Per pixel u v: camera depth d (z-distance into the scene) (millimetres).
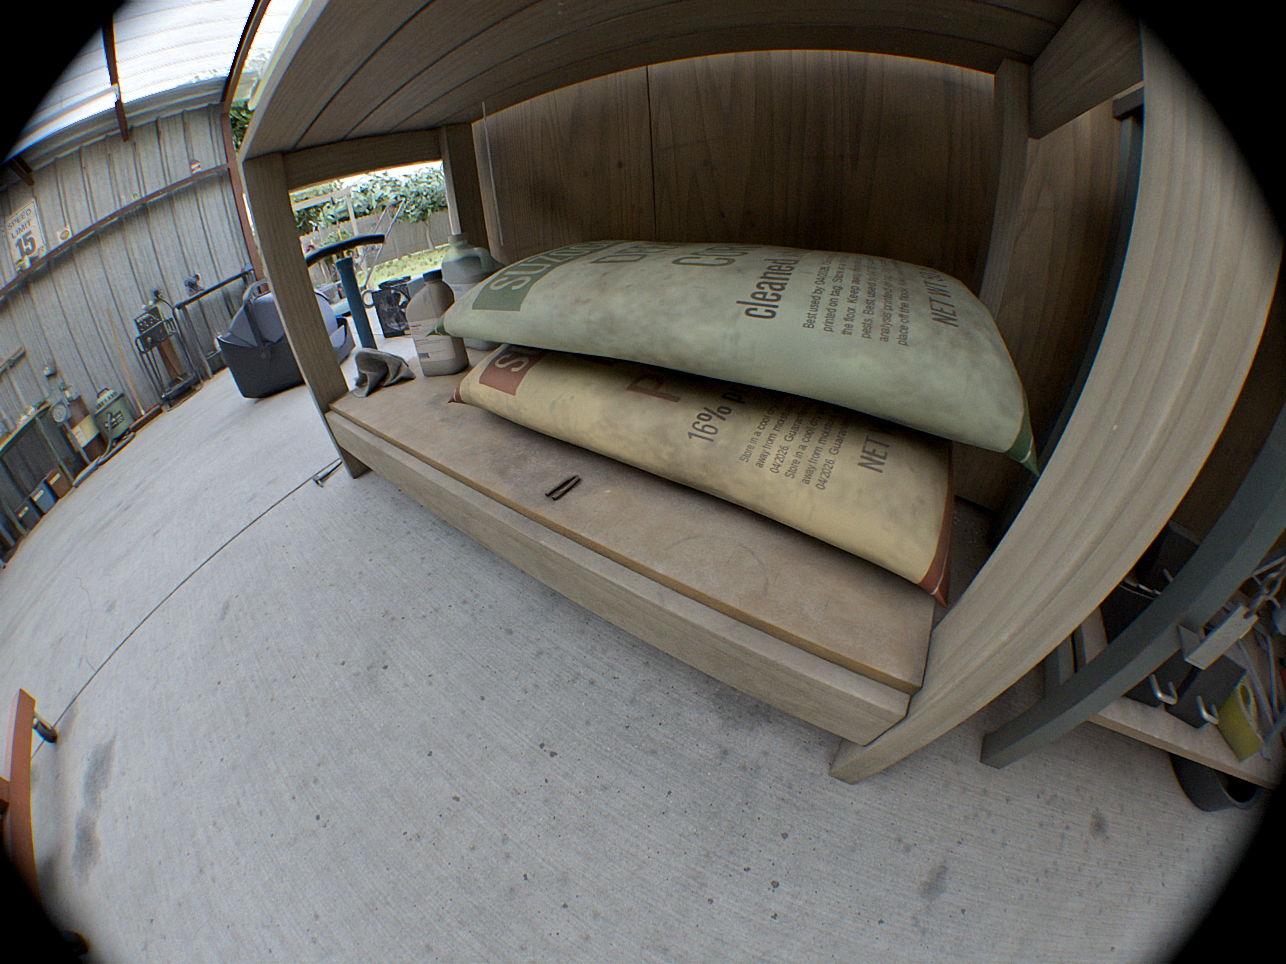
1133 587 250
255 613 597
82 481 1440
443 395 717
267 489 931
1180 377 53
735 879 313
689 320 320
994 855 247
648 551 397
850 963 209
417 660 542
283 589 646
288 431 1218
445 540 734
